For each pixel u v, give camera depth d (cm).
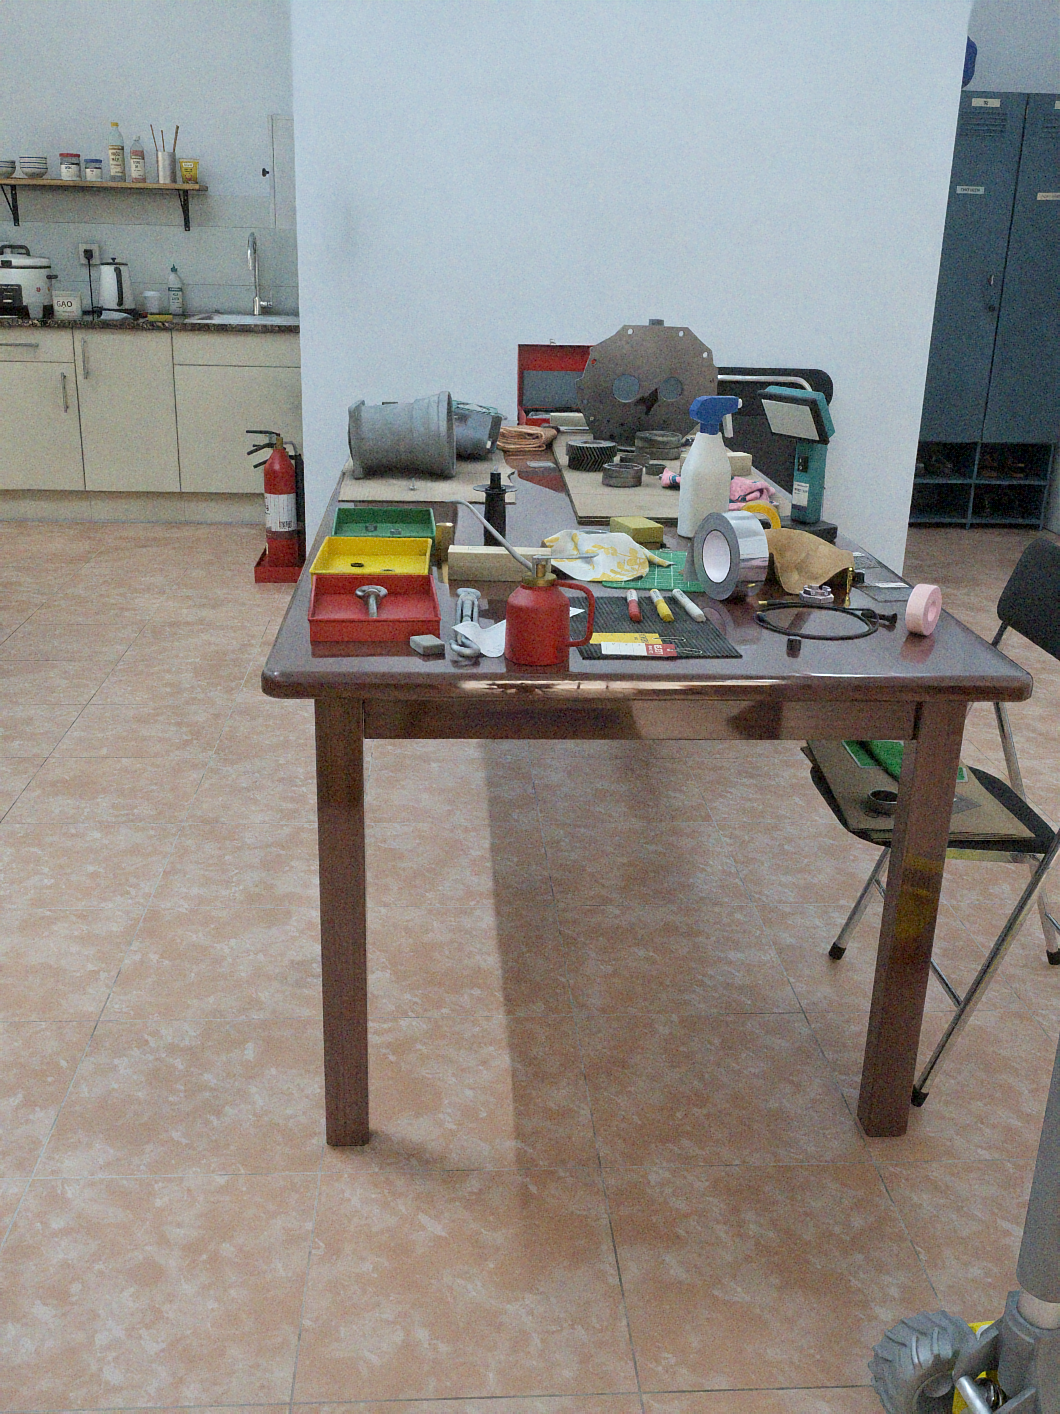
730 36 439.8
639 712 178.3
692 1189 190.3
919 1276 175.4
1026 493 650.7
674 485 284.9
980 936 262.1
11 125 590.5
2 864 280.2
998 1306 170.8
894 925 189.9
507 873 282.5
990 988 243.9
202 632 443.0
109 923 257.9
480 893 273.6
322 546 215.7
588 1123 203.8
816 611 198.3
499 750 349.3
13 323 561.0
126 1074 212.4
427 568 204.2
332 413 471.9
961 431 617.3
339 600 195.9
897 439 487.3
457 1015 230.9
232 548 558.9
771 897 275.3
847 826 205.1
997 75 608.7
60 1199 184.9
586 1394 156.2
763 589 209.9
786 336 472.8
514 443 339.7
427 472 301.0
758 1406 155.2
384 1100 207.8
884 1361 150.7
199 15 580.8
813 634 185.3
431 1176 191.4
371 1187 188.9
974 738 367.2
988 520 634.1
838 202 459.0
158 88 589.2
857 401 481.9
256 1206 184.6
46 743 345.6
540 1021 229.8
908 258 466.5
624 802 319.4
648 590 207.4
